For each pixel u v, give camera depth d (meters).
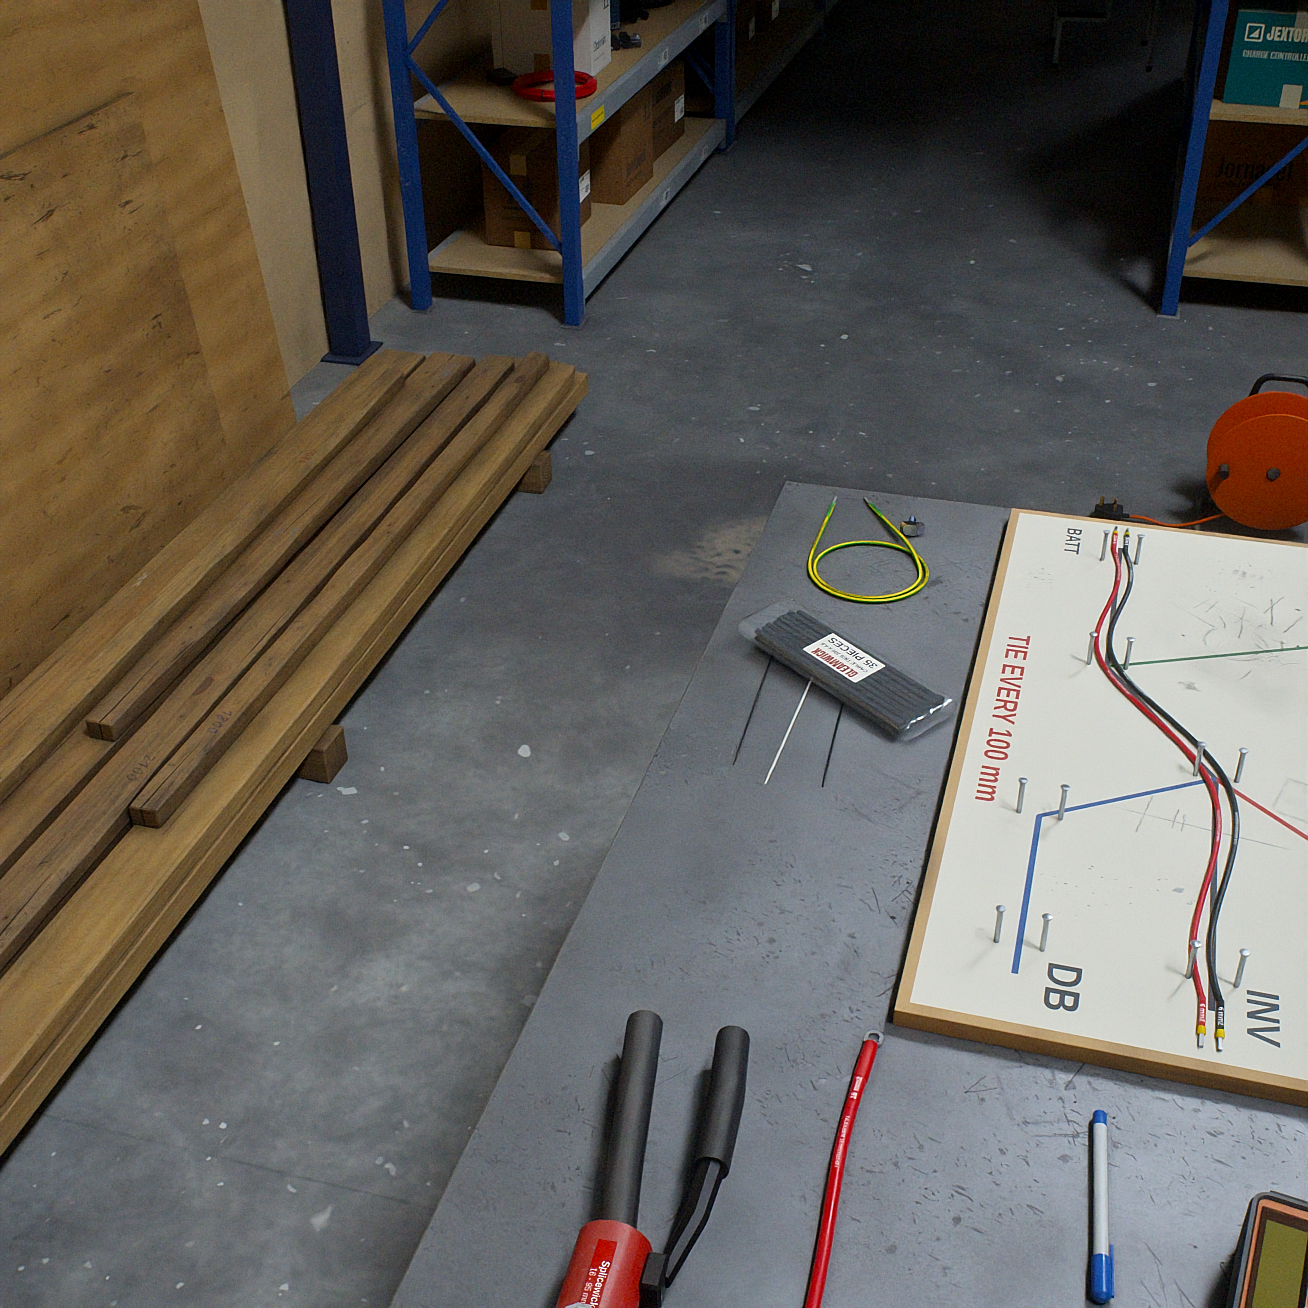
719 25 5.681
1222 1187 1.081
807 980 1.243
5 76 3.013
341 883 2.689
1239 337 4.484
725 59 5.738
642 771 2.925
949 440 3.991
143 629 2.960
